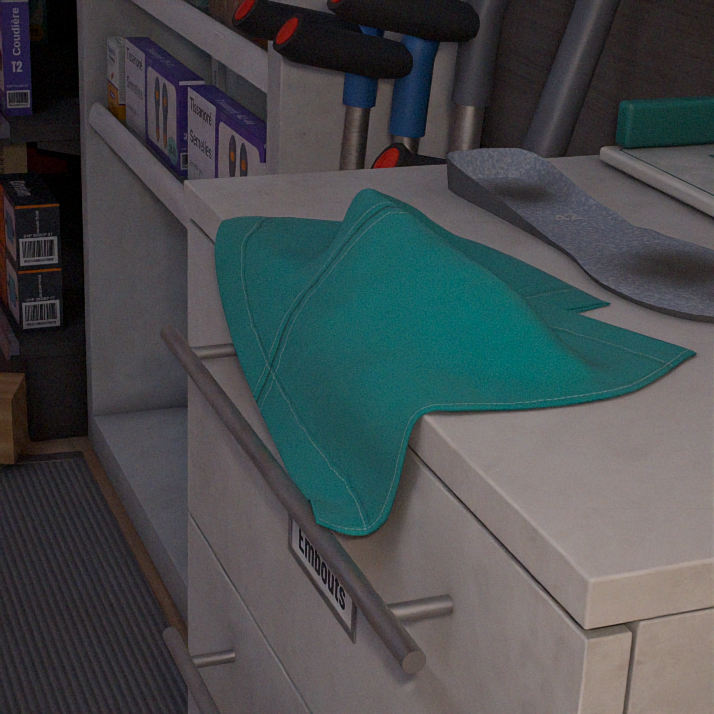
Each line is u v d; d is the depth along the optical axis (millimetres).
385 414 648
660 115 998
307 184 938
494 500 571
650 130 999
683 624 531
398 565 673
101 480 2387
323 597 770
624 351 695
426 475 634
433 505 630
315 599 786
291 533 810
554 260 820
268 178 946
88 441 2514
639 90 1260
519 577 562
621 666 529
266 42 1589
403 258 701
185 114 1928
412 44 1258
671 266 805
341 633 753
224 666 969
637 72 1260
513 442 605
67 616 2013
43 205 2430
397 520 669
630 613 520
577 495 565
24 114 2389
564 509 554
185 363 844
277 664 860
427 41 1257
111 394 2460
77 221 3059
